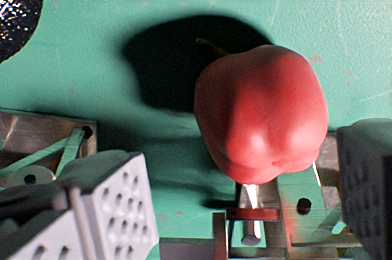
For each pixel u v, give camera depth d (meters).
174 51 0.265
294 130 0.210
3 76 0.279
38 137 0.310
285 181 0.289
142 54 0.267
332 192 0.349
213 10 0.246
